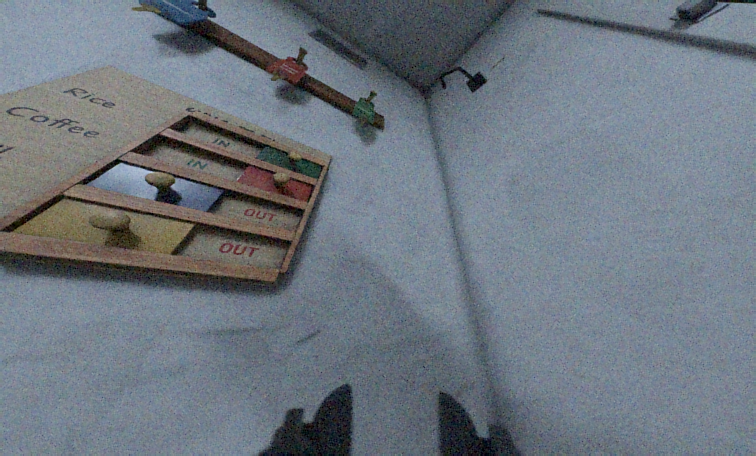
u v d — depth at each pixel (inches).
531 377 11.68
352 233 14.14
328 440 2.65
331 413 2.93
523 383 11.83
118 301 7.17
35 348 5.90
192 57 15.59
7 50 9.64
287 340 9.00
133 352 6.73
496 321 14.40
